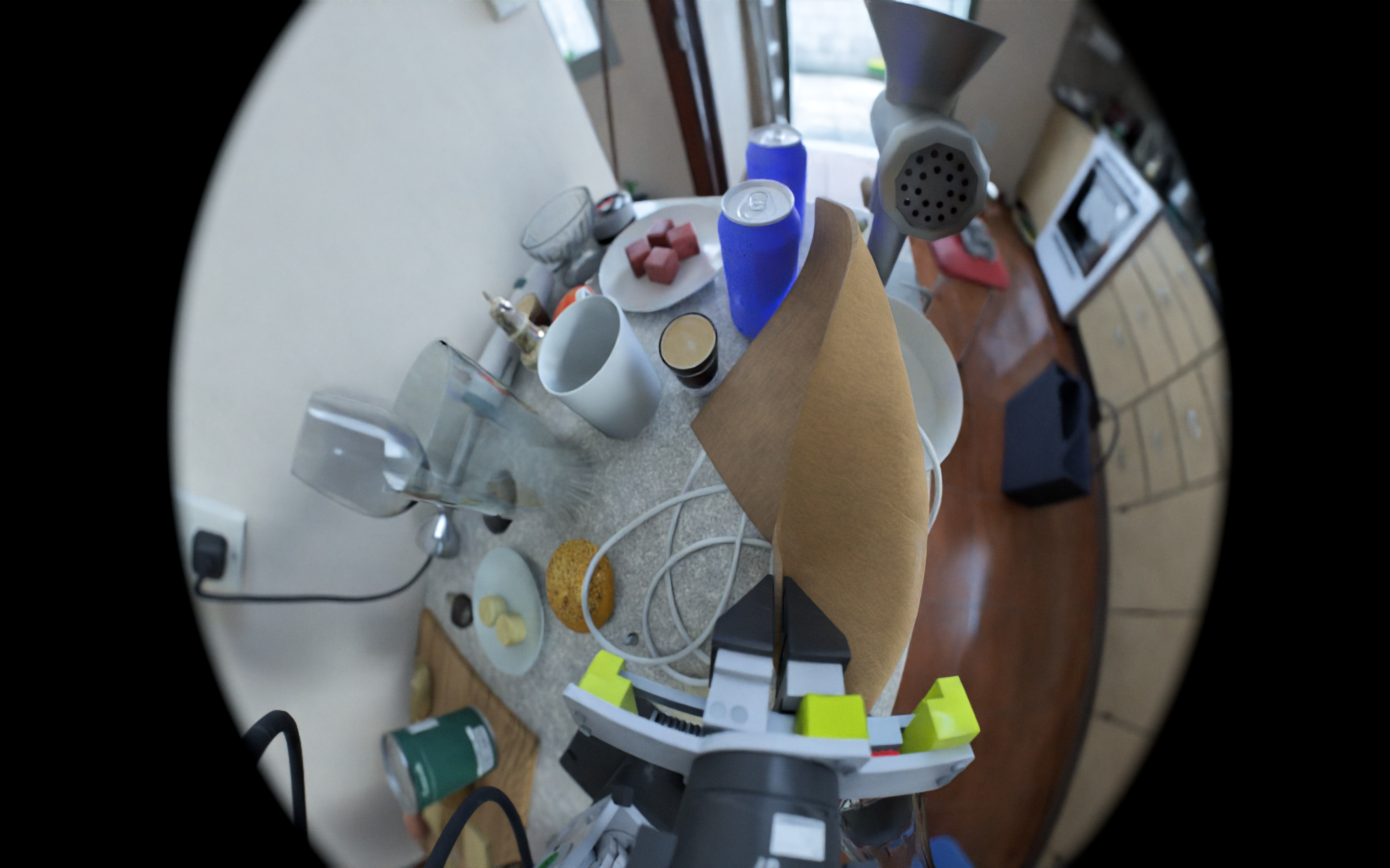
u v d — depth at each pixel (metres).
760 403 0.210
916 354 0.217
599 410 0.216
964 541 0.740
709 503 0.235
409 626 0.239
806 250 0.303
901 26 0.067
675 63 0.726
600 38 0.682
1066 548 0.547
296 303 0.094
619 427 0.248
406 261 0.210
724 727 0.070
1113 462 0.433
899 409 0.114
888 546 0.110
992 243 0.562
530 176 0.347
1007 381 0.854
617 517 0.248
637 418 0.253
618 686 0.090
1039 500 0.601
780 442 0.197
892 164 0.113
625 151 1.287
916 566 0.102
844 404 0.125
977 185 0.092
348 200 0.119
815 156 1.636
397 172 0.161
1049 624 0.486
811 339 0.191
